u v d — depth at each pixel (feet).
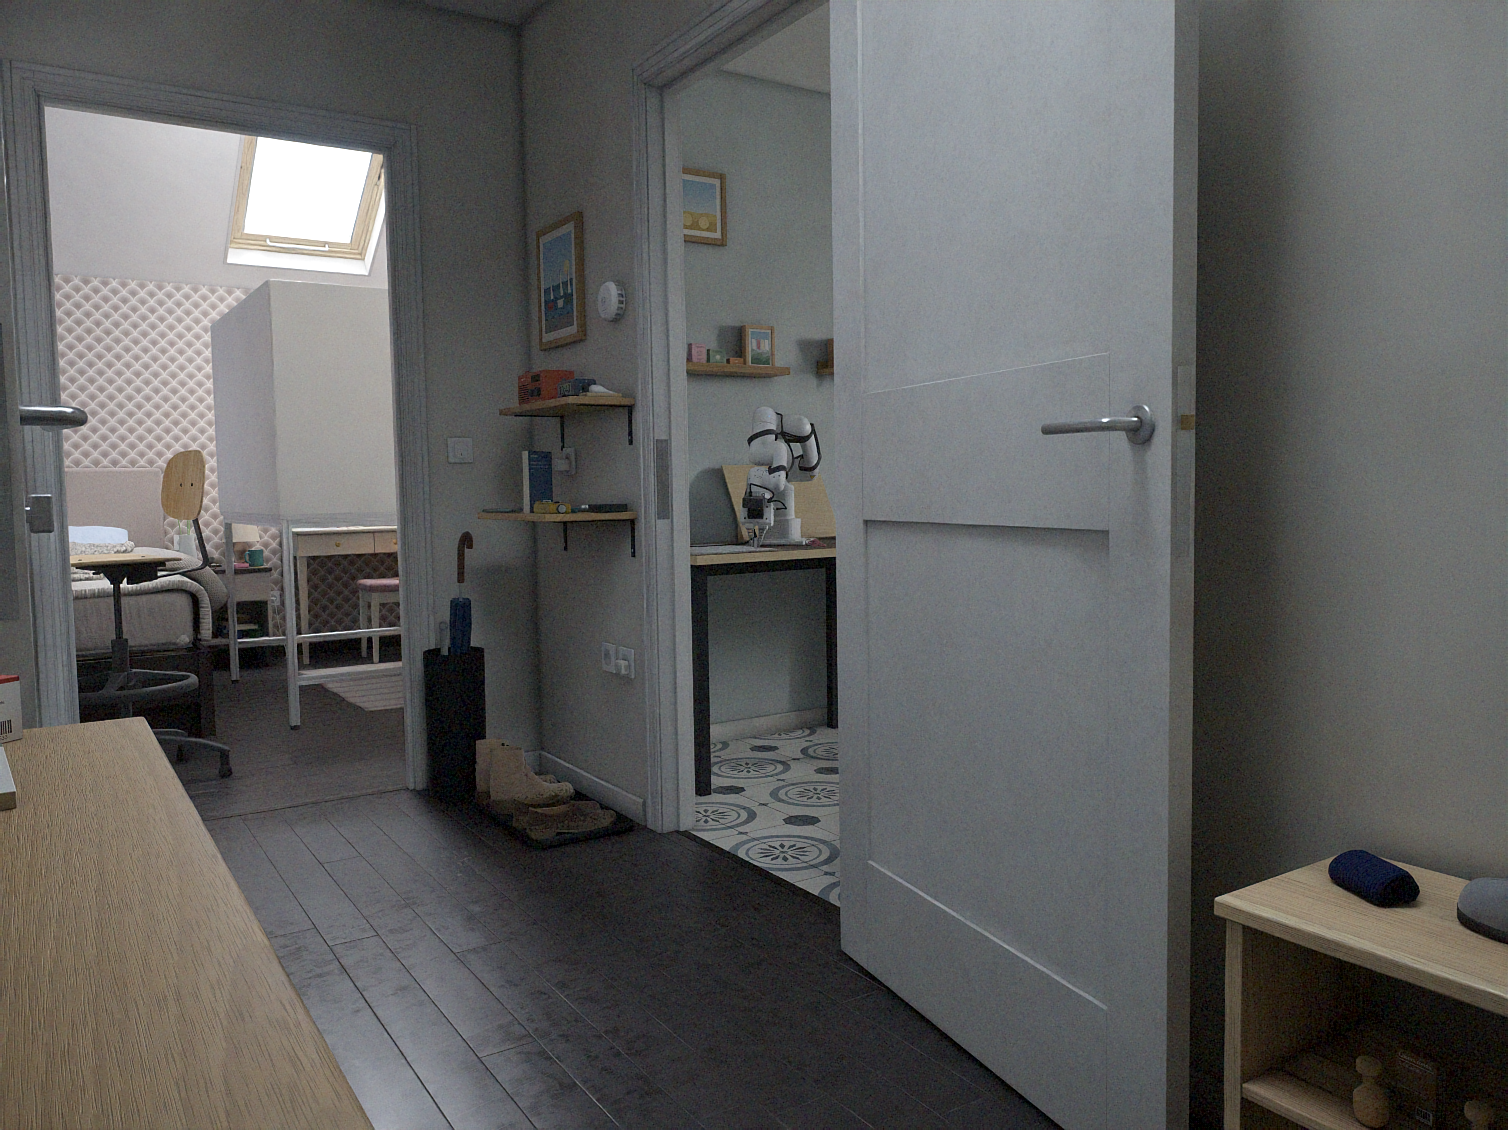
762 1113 5.708
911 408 6.508
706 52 9.172
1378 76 4.648
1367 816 4.842
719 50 9.134
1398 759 4.720
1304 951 4.494
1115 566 4.974
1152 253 4.687
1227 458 5.317
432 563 11.966
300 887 9.087
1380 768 4.785
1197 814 5.553
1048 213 5.344
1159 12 4.595
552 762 12.380
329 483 15.149
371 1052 6.394
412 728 11.980
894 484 6.723
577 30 11.003
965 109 5.936
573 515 10.092
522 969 7.466
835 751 13.405
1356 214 4.752
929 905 6.552
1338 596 4.901
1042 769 5.563
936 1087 5.925
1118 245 4.872
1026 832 5.706
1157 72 4.619
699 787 11.551
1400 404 4.640
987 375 5.804
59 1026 1.183
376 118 11.440
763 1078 6.044
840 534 7.393
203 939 1.408
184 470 12.983
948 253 6.140
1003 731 5.853
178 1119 1.003
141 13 10.266
